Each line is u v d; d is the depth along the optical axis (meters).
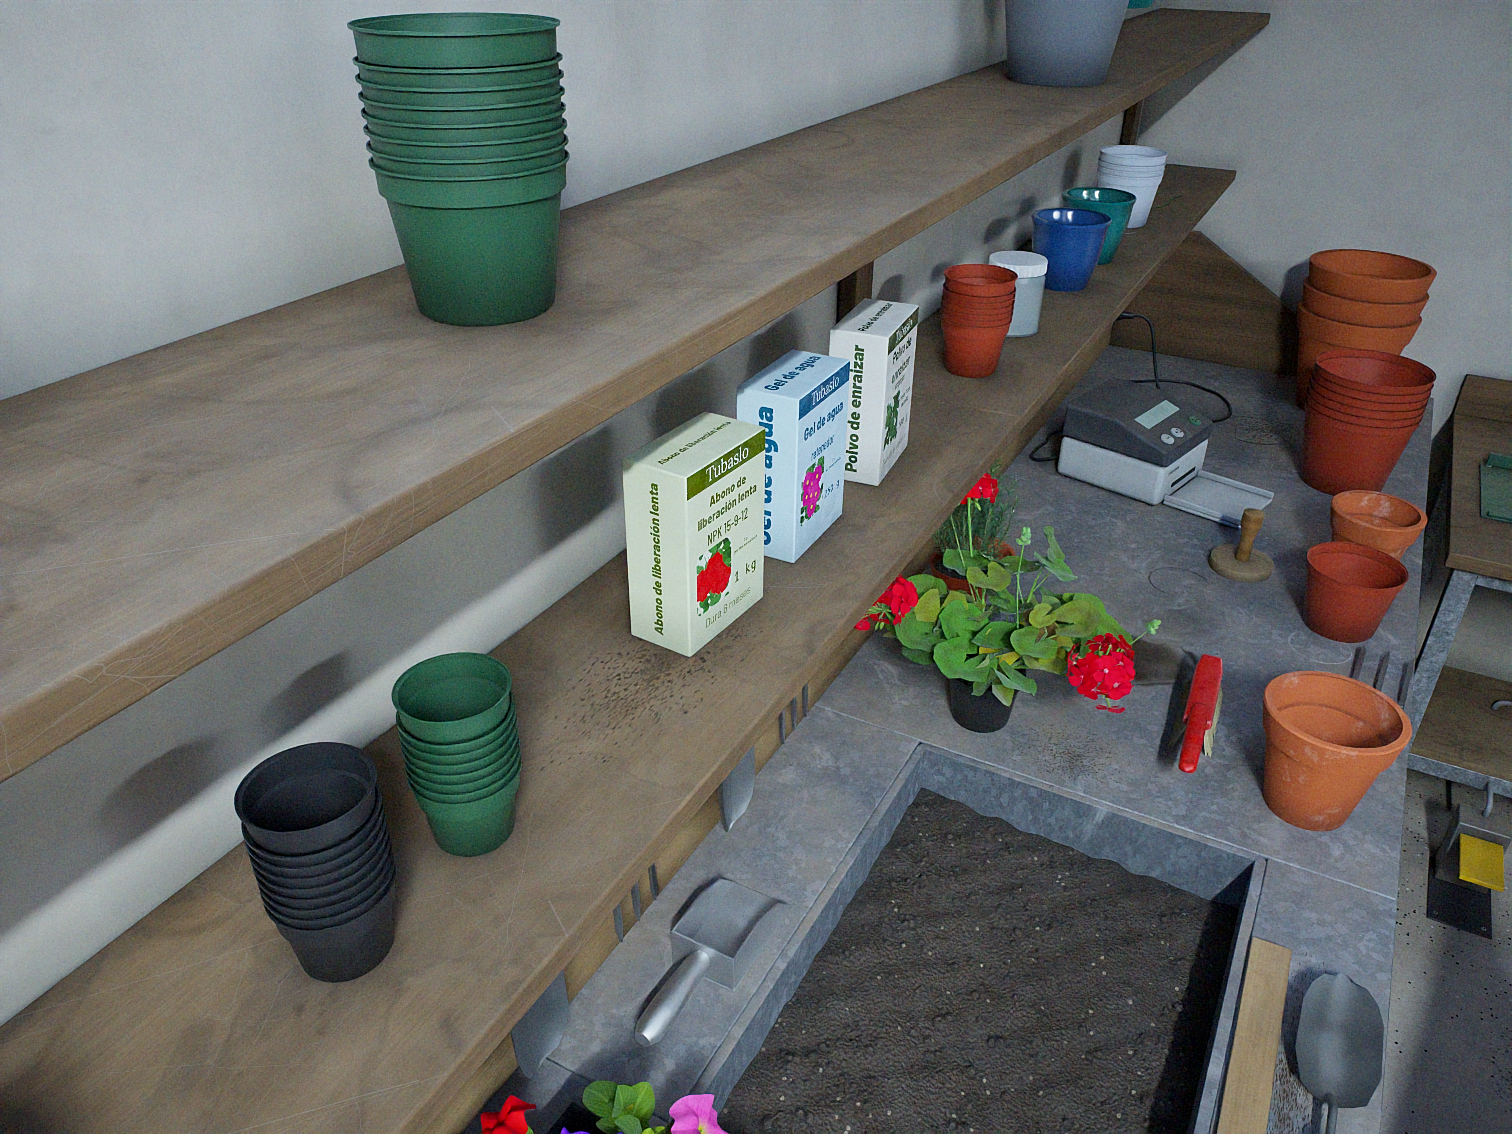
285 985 0.628
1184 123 2.581
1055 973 1.282
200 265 0.600
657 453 0.854
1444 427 2.600
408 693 0.688
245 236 0.620
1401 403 2.001
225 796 0.708
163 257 0.581
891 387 1.133
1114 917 1.353
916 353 1.508
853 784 1.429
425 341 0.594
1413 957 2.296
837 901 1.300
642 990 1.158
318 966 0.618
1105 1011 1.248
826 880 1.290
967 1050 1.209
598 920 0.688
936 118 1.208
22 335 0.529
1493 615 2.730
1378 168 2.438
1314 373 2.097
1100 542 1.972
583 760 0.794
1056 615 1.378
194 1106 0.565
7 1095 0.569
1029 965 1.295
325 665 0.756
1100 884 1.397
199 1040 0.598
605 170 0.888
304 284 0.663
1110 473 2.111
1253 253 2.631
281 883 0.580
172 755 0.664
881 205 0.864
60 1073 0.580
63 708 0.339
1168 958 1.307
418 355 0.576
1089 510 2.075
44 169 0.518
